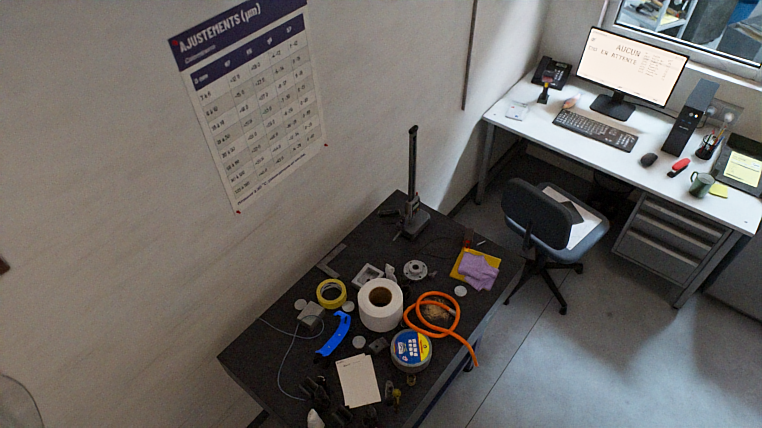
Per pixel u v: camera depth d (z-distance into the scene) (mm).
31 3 818
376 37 1635
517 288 2700
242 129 1346
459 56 2182
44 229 1026
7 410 1139
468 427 2289
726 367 2433
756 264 2371
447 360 1579
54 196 1011
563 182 3352
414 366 1519
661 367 2448
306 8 1322
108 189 1105
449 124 2443
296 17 1309
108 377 1380
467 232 1847
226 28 1152
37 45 856
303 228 1829
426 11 1800
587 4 2636
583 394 2373
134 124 1081
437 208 2869
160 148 1165
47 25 853
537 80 2851
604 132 2532
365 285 1658
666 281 2789
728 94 2447
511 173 3428
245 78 1269
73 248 1103
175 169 1230
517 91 2833
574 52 2854
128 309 1323
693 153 2432
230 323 1740
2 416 1097
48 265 1072
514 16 2456
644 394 2361
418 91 2035
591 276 2831
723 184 2282
